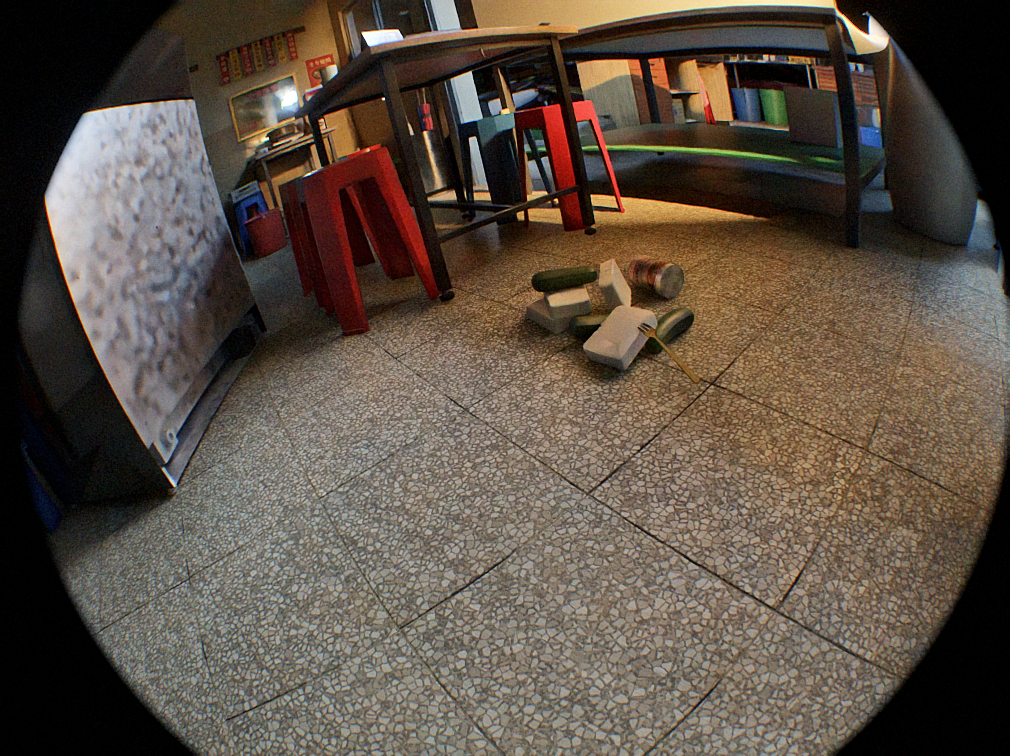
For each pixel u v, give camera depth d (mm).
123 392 656
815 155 1272
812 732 243
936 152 859
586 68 3349
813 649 327
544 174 1890
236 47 2839
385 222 1427
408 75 1411
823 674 296
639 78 3118
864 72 2892
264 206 3078
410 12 2408
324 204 1080
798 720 264
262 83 3201
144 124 717
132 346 707
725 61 4549
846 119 892
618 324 865
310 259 1447
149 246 791
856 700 247
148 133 743
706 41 1756
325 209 1087
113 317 648
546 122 1442
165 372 819
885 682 243
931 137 845
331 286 1188
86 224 547
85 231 546
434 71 1499
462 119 2662
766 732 269
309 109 1401
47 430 632
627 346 814
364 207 1390
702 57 3508
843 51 755
